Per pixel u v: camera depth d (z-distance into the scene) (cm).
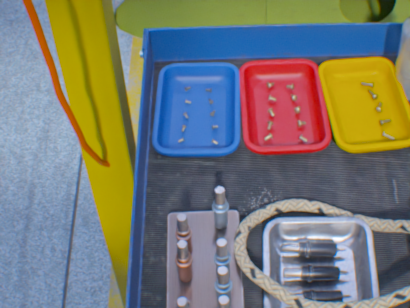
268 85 71.0
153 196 64.0
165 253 60.2
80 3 71.0
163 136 67.7
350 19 87.5
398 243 59.6
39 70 191.0
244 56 75.1
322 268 56.8
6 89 187.0
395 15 81.5
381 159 65.5
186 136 68.1
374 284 55.0
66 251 153.9
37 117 179.8
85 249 154.1
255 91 71.5
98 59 76.7
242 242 57.8
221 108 70.2
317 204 61.5
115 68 79.4
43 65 192.2
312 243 58.3
